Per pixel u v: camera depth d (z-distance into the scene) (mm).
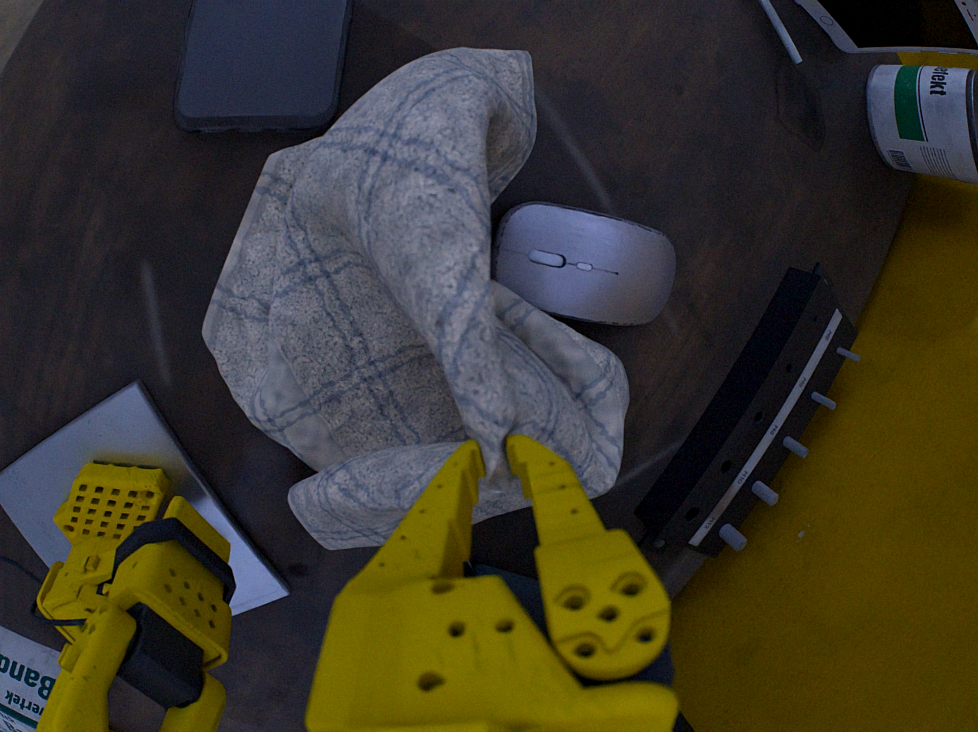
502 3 218
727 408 323
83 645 115
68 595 171
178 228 212
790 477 389
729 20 250
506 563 333
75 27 153
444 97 165
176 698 137
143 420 227
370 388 252
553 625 76
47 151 173
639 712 60
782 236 313
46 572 238
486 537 321
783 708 278
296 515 261
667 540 327
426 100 165
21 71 148
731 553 404
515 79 224
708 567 417
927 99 236
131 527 224
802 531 354
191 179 206
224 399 245
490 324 152
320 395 241
